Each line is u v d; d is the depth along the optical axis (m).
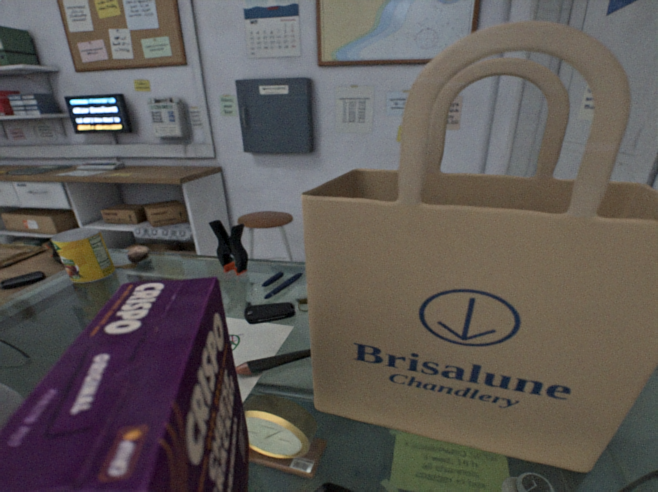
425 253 0.243
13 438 0.120
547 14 1.245
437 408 0.308
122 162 2.317
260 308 0.532
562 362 0.248
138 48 2.066
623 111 0.172
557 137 0.300
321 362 0.325
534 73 0.284
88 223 2.322
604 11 0.984
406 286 0.260
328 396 0.346
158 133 2.222
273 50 1.951
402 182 0.226
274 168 2.290
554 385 0.259
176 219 2.281
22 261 0.804
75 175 2.089
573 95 1.178
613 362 0.236
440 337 0.272
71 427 0.124
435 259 0.243
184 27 1.979
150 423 0.127
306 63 1.958
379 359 0.302
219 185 2.346
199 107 2.186
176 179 1.937
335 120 2.076
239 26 1.927
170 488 0.119
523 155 1.493
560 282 0.223
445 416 0.309
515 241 0.220
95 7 1.994
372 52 1.854
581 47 0.166
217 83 2.099
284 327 0.506
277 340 0.477
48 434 0.121
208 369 0.193
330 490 0.270
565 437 0.279
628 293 0.212
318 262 0.274
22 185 2.182
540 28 0.168
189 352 0.166
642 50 0.803
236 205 2.470
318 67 1.957
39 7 2.063
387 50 1.836
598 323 0.227
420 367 0.292
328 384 0.337
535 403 0.272
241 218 2.038
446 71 0.189
